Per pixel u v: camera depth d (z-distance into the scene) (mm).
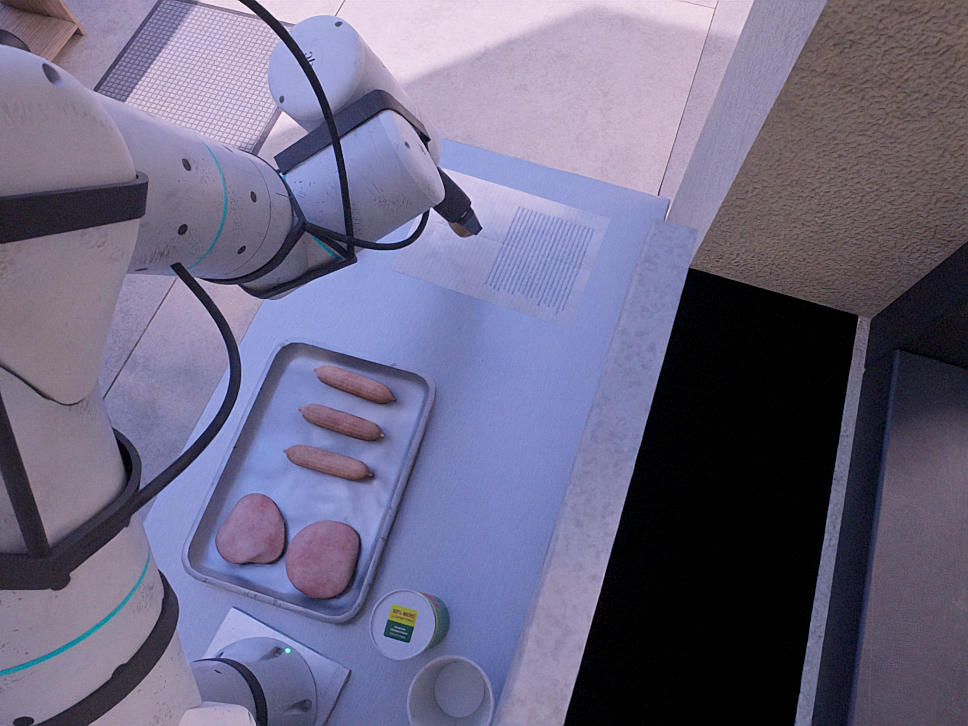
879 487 387
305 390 911
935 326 388
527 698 388
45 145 216
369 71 562
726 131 539
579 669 393
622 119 2199
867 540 380
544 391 905
